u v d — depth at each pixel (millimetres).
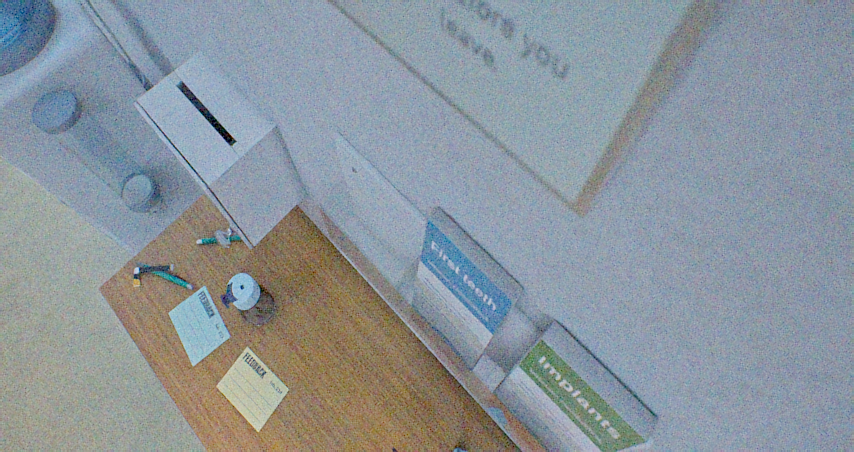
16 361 1693
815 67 134
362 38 327
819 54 131
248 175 708
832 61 130
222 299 827
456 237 398
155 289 959
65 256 1850
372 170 475
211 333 921
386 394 876
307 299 950
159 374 893
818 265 171
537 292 369
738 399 257
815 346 195
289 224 1016
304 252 990
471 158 316
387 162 443
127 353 1700
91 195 1205
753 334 217
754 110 153
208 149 677
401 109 351
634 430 337
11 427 1607
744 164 168
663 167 196
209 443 845
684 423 320
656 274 244
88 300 1779
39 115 954
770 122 152
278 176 771
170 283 964
